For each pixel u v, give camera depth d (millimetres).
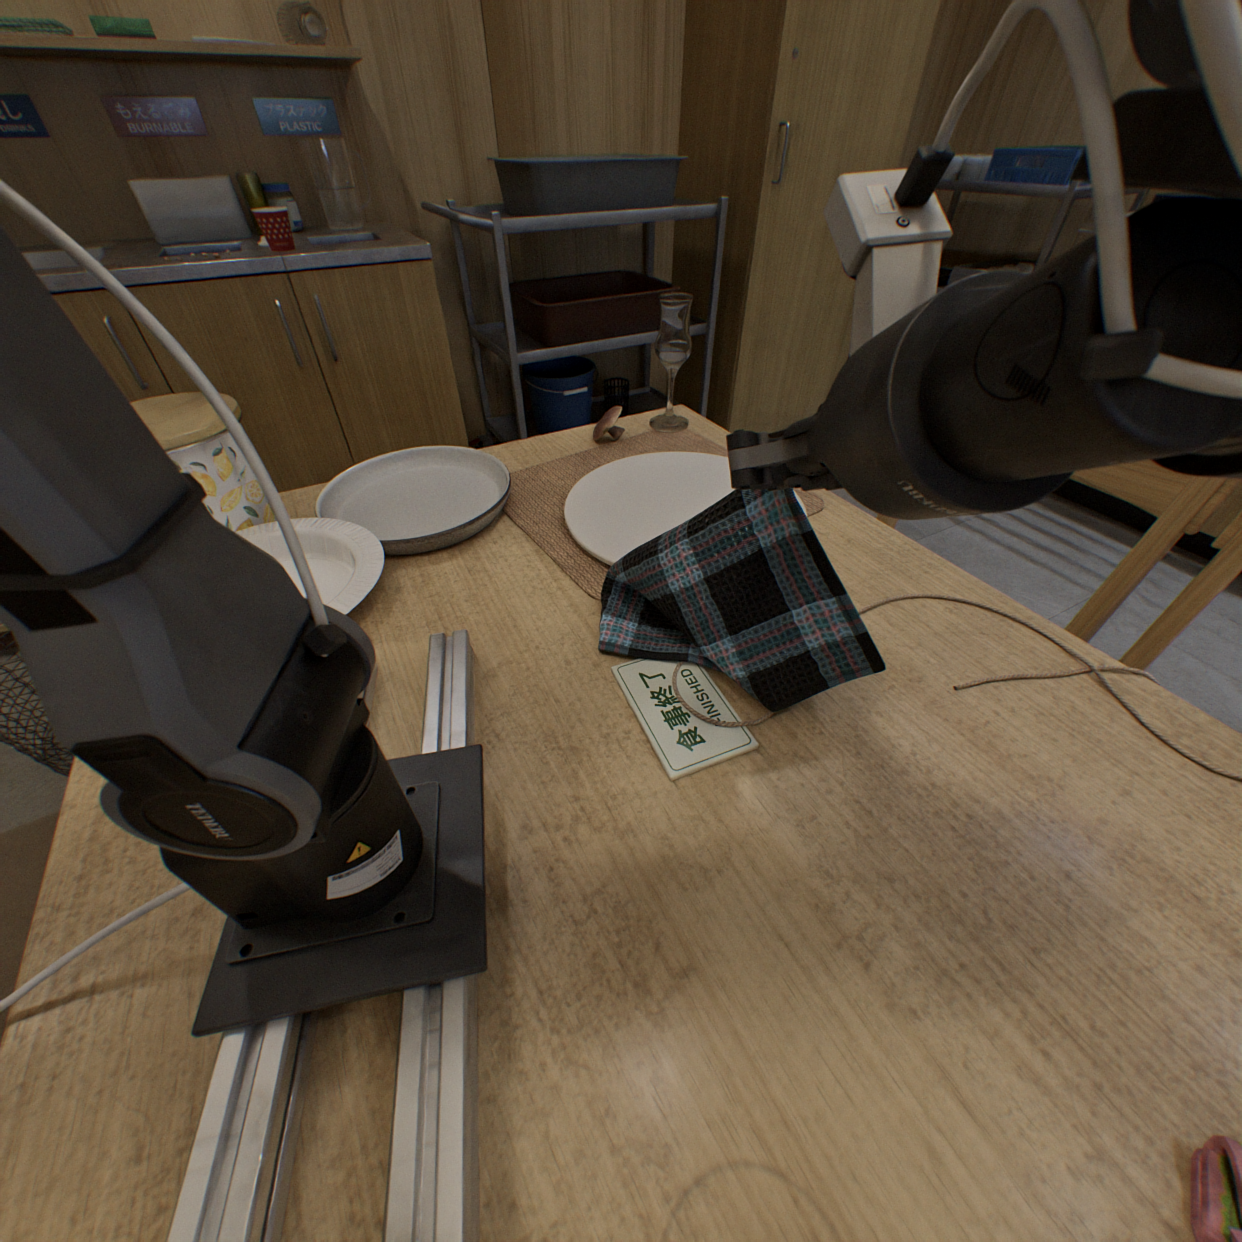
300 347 1356
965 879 317
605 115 1829
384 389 1501
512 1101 246
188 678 154
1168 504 703
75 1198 225
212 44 1235
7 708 1335
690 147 1934
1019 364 133
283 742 183
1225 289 119
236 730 169
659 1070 254
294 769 183
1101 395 120
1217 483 650
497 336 1923
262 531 550
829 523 606
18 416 119
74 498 129
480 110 1671
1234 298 120
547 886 316
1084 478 791
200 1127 218
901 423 171
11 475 119
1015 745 385
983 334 145
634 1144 235
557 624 486
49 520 126
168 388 1282
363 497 647
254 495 561
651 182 1623
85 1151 235
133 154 1389
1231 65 72
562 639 471
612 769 374
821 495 653
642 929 299
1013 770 370
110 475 139
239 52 1260
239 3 1330
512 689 429
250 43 1261
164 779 162
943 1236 215
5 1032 268
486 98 1662
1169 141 107
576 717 408
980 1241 214
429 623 488
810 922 300
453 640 428
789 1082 250
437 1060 237
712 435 786
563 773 372
